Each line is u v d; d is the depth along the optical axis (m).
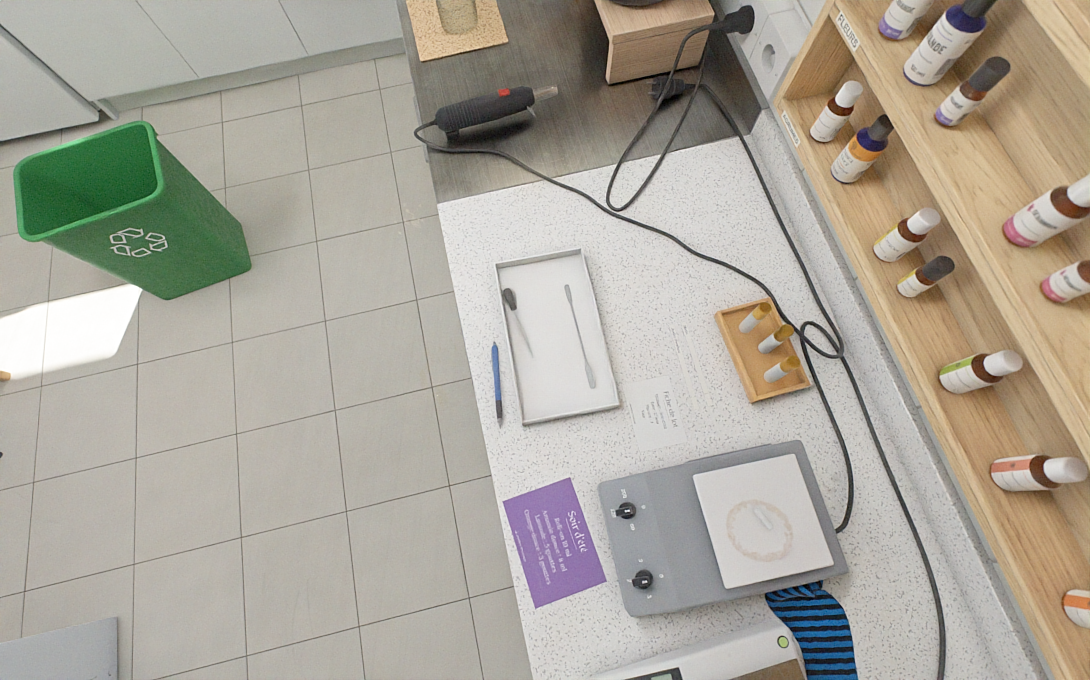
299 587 1.534
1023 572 0.501
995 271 0.453
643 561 0.647
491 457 0.755
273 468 1.650
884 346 0.729
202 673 1.469
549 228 0.875
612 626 0.679
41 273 1.904
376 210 1.949
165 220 1.500
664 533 0.644
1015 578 0.507
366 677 1.454
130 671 1.476
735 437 0.754
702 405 0.770
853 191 0.652
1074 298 0.445
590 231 0.871
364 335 1.788
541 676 0.663
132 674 1.475
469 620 1.493
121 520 1.612
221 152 2.058
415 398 1.710
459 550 1.554
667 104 0.952
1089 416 0.405
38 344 1.813
